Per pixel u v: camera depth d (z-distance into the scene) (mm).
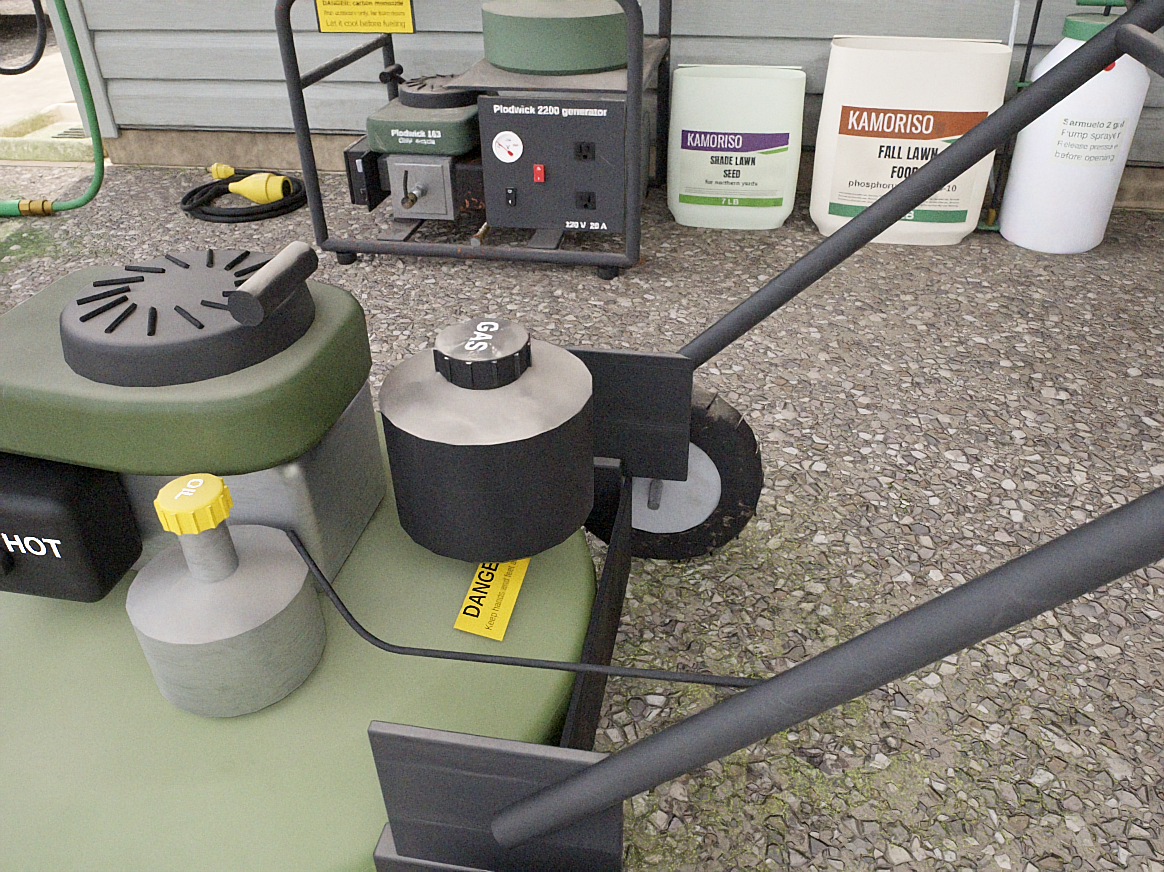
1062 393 1203
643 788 418
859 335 1356
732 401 1205
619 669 449
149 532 651
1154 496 299
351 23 1388
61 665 615
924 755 741
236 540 598
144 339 544
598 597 701
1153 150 1712
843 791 714
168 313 569
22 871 517
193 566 551
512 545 625
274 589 562
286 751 561
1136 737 750
